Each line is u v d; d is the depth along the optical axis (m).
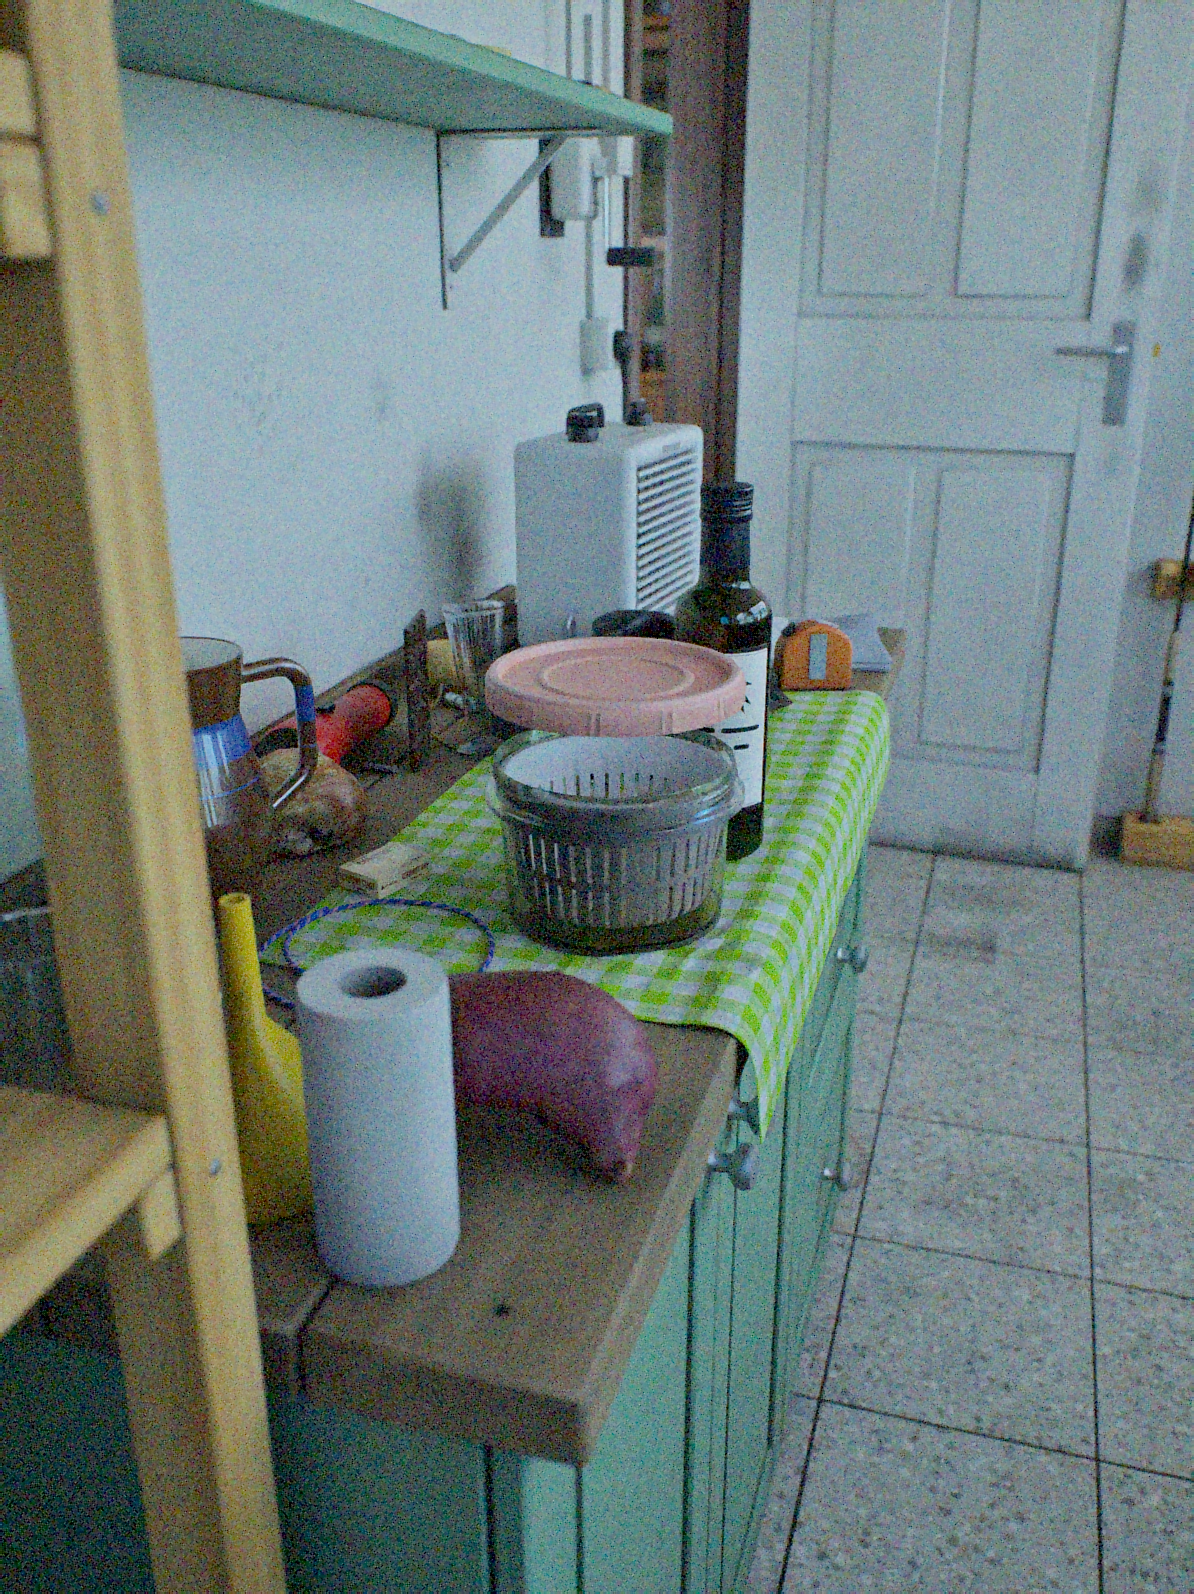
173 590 0.434
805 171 2.709
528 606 1.455
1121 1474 1.507
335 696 1.293
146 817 0.433
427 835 1.029
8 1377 0.624
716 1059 0.743
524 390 1.729
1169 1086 2.211
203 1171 0.486
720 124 2.755
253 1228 0.615
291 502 1.216
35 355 0.384
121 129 0.388
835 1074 1.632
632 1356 0.727
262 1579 0.562
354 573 1.343
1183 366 2.754
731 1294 1.041
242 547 1.148
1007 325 2.664
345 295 1.271
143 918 0.440
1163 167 2.488
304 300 1.202
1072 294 2.616
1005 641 2.865
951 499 2.810
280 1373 0.567
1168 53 2.429
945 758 2.997
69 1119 0.461
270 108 1.122
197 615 1.095
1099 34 2.464
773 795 1.103
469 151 1.499
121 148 0.389
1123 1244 1.858
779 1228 1.280
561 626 1.448
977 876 2.960
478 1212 0.624
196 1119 0.479
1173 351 2.750
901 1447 1.542
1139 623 2.941
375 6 1.270
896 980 2.536
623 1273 0.587
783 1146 1.249
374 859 0.947
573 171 1.694
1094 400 2.653
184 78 0.996
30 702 0.425
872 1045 2.327
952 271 2.675
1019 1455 1.531
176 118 1.006
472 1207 0.628
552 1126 0.643
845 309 2.767
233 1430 0.526
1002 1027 2.381
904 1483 1.496
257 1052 0.634
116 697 0.415
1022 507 2.767
